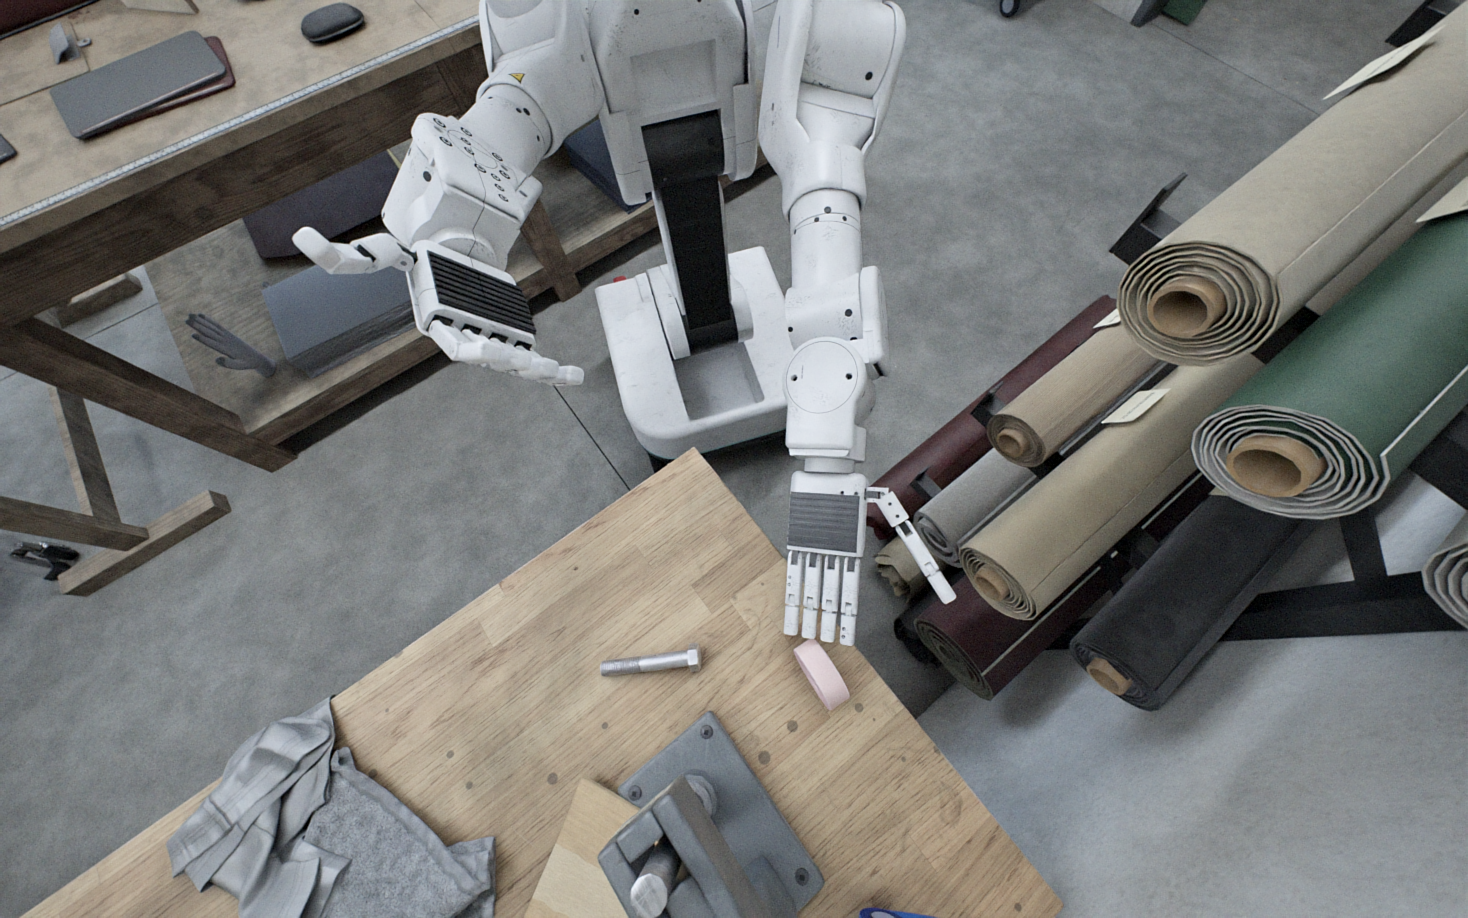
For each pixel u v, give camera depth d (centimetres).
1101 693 80.0
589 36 60.7
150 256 107.4
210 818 50.4
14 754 135.7
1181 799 51.9
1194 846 46.4
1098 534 62.1
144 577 152.7
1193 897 42.6
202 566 153.6
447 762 53.6
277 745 52.0
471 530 156.2
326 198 182.0
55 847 127.7
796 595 52.4
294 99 100.3
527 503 159.1
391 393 174.9
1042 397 71.9
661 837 35.9
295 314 155.2
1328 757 44.6
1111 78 228.5
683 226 86.6
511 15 58.6
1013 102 223.8
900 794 51.7
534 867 50.0
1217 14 244.3
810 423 48.0
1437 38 43.8
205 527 158.2
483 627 58.6
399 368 165.5
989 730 97.3
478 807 52.0
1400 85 40.3
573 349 180.1
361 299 156.5
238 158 104.7
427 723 55.0
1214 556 62.4
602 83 63.1
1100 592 93.0
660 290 121.5
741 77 67.3
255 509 160.1
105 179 92.9
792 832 49.2
